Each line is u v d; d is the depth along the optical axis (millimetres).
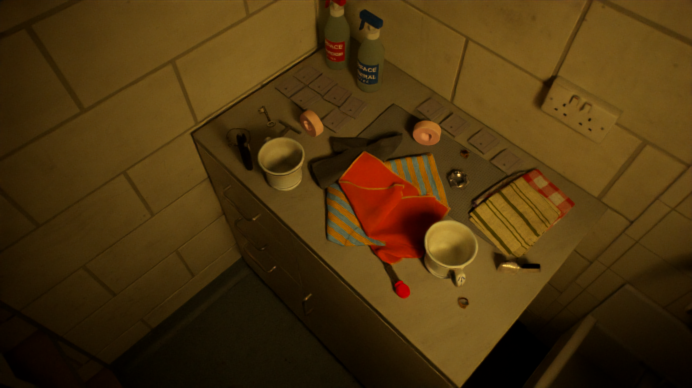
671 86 873
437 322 1002
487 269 1067
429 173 1197
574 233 1115
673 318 1205
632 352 1375
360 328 1222
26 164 1012
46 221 1144
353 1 1384
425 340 982
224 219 1693
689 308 983
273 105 1345
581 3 902
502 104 1202
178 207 1467
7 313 1227
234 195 1360
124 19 974
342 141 1240
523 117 1177
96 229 1273
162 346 1866
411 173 1197
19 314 1235
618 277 1265
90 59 973
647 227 1097
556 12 949
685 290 1127
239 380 1795
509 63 1114
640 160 1011
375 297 1033
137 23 1000
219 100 1313
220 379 1797
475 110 1286
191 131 1308
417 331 992
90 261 1336
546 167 1219
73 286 1343
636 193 1069
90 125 1067
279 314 1933
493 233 1104
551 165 1205
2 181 996
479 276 1058
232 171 1221
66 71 952
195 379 1798
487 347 973
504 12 1036
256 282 2009
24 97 923
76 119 1033
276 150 1164
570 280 1429
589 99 991
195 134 1289
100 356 1653
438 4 1158
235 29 1201
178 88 1184
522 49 1060
